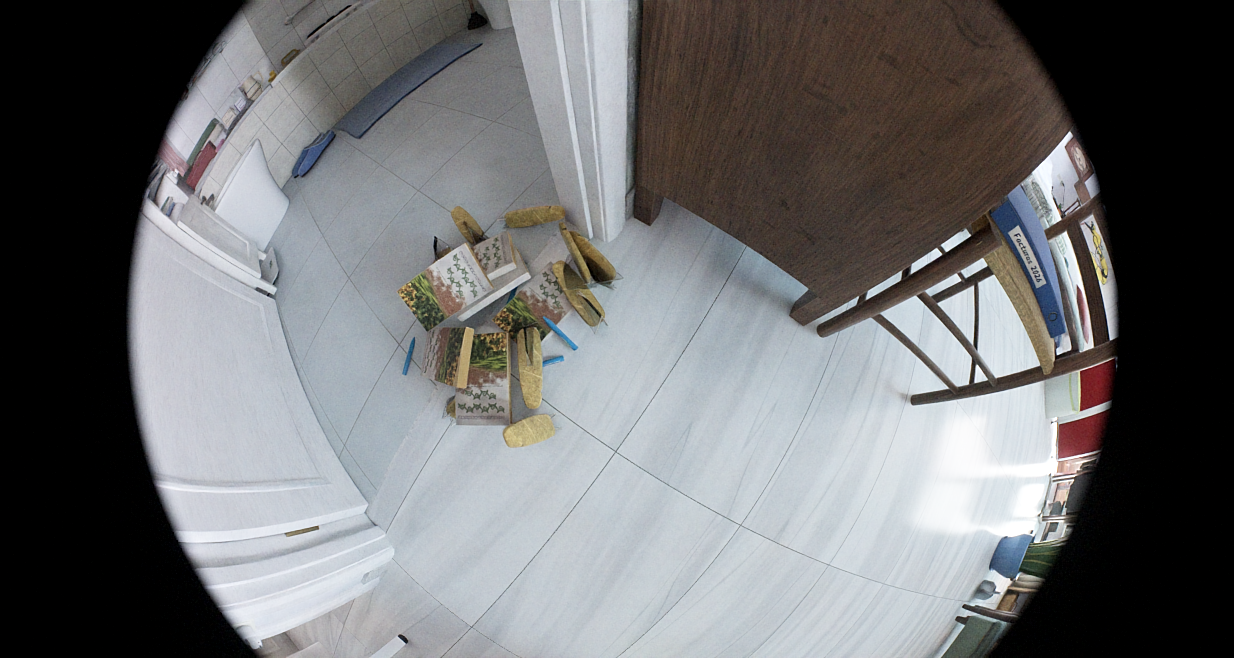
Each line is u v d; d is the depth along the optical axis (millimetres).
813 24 147
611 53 254
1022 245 136
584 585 449
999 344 573
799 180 329
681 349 586
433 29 1008
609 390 564
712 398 558
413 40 965
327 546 277
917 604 323
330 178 778
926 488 464
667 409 553
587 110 326
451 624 390
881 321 430
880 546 433
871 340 588
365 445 514
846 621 367
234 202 411
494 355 523
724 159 382
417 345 585
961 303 621
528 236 657
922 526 429
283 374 481
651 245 649
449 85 896
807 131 262
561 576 454
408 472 505
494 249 594
